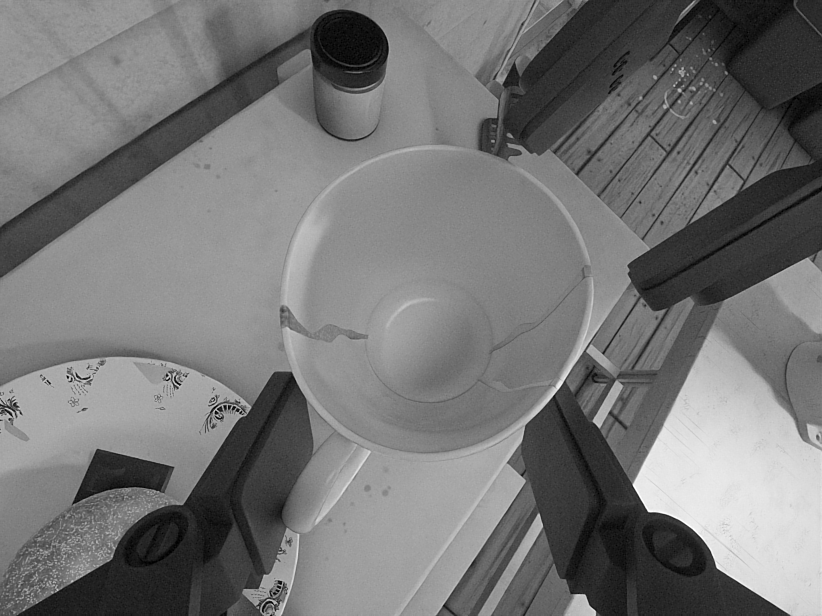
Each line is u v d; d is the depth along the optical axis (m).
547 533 0.086
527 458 0.103
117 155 0.391
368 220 0.122
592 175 1.572
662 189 1.654
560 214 0.097
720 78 1.924
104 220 0.328
